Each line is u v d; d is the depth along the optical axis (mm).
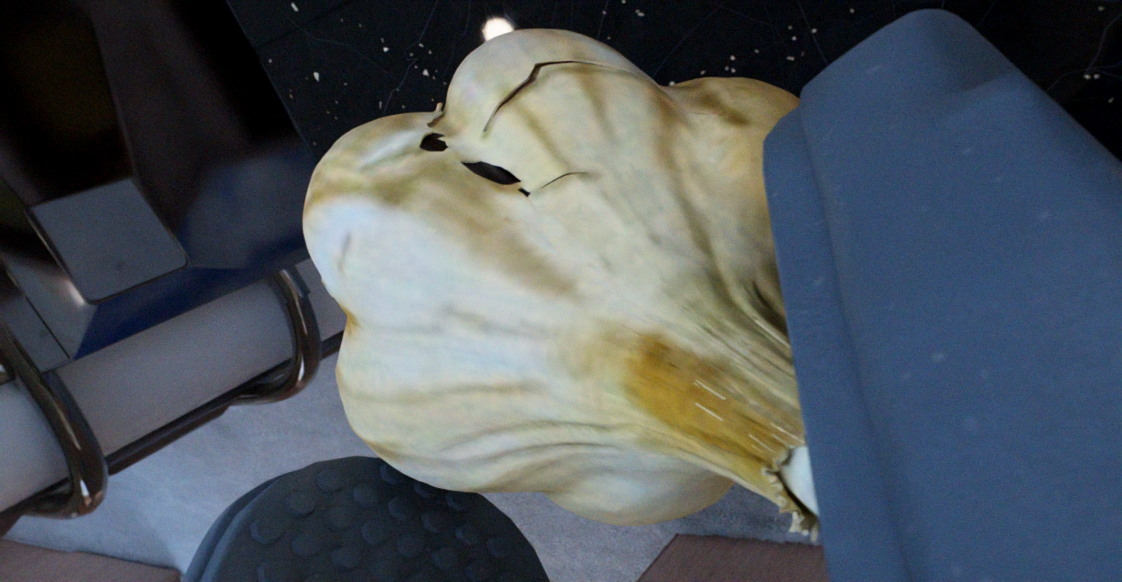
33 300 599
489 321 71
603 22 187
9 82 606
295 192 762
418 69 220
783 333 53
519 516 2079
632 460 67
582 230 68
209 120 712
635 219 67
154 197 670
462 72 82
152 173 671
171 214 678
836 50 165
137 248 655
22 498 679
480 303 71
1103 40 142
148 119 674
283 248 746
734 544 1696
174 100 692
